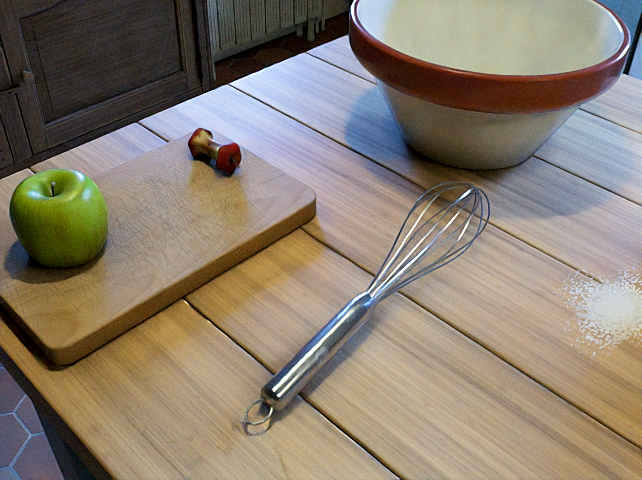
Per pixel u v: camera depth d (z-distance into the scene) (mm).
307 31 3202
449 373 518
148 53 2141
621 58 632
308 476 451
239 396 499
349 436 477
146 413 486
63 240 543
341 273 601
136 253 587
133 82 2155
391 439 473
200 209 635
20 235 547
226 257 592
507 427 482
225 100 834
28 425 1532
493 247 632
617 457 464
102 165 724
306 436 474
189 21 2192
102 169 718
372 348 536
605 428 482
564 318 564
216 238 604
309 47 3066
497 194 695
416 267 609
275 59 2967
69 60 1959
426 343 541
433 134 689
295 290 584
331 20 3304
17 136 1947
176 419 483
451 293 584
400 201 683
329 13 3313
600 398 502
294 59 923
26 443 1497
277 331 548
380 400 498
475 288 590
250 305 570
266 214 631
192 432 475
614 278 602
